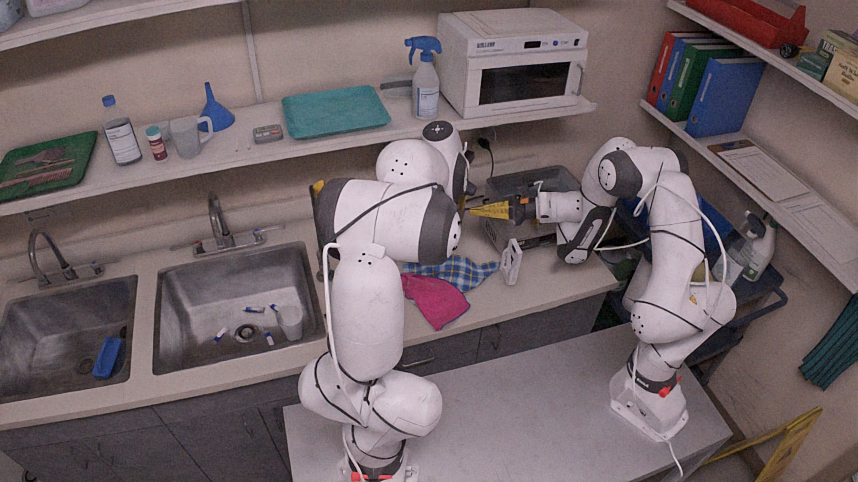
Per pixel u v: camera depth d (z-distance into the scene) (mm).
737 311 1911
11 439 1147
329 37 1357
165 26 1178
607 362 1302
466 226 1723
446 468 1079
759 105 1628
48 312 1440
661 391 1085
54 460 1269
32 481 1692
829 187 1415
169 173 1138
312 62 1389
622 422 1166
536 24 1307
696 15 1481
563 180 1686
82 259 1505
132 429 1282
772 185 1457
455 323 1410
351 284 662
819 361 1438
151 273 1506
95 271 1475
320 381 800
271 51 1327
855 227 1320
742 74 1527
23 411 1098
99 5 930
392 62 1472
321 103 1398
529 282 1536
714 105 1580
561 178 1695
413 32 1429
